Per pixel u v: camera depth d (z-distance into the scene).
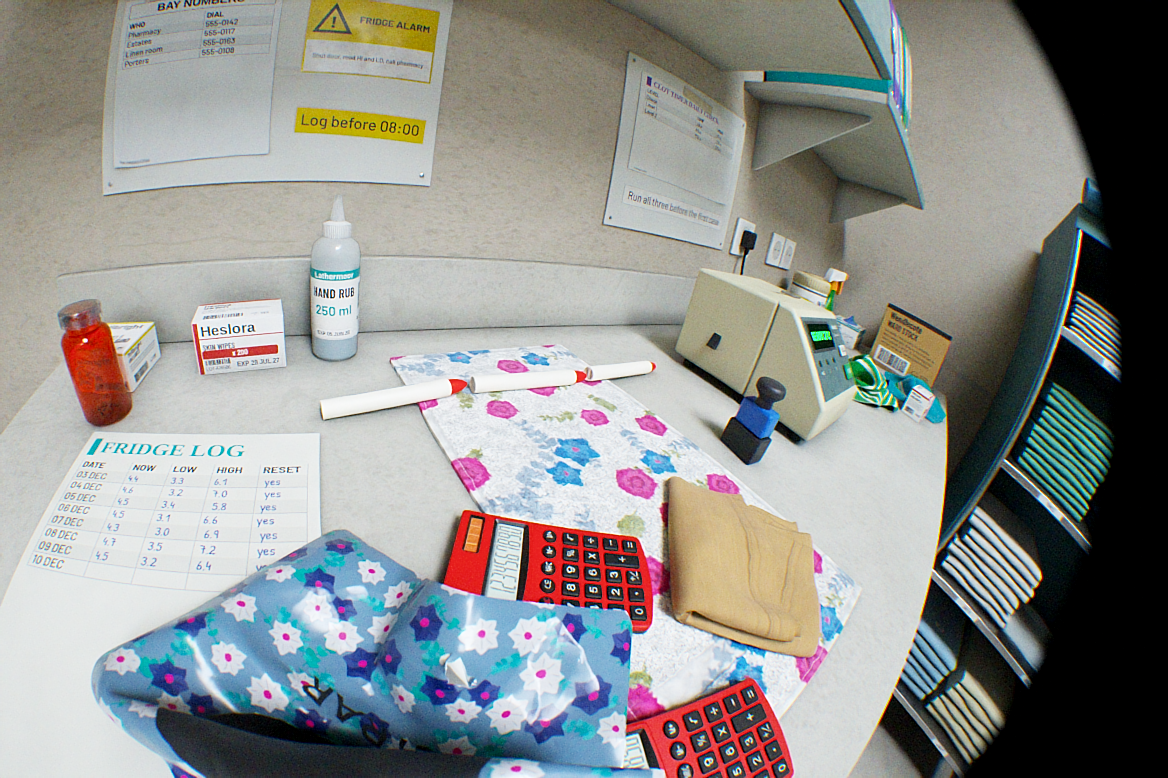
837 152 0.583
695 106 0.508
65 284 0.320
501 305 0.548
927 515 0.209
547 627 0.139
